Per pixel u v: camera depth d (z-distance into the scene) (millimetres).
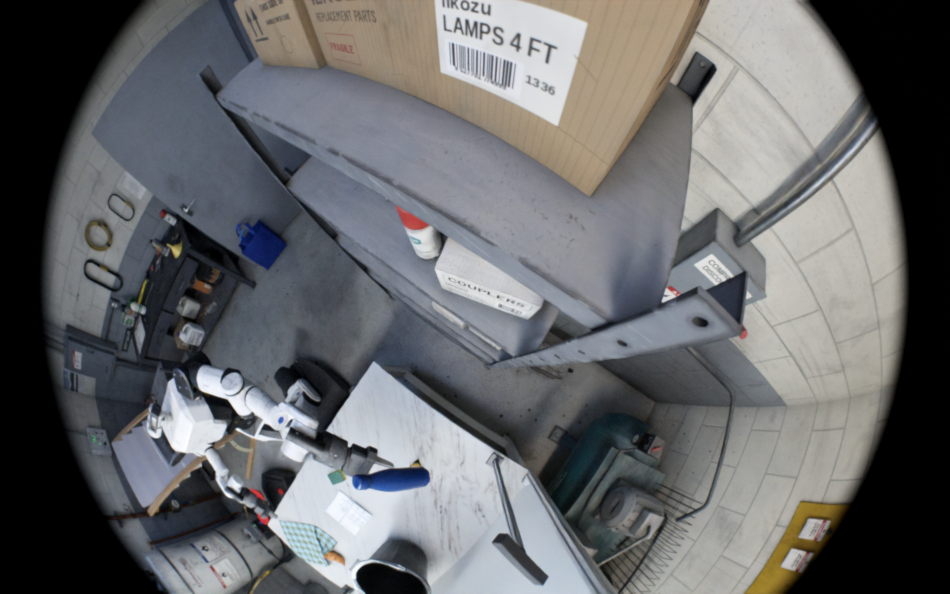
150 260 1067
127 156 414
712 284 438
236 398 491
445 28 134
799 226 235
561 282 166
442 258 474
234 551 645
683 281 503
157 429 322
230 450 1459
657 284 167
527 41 113
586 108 129
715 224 380
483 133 207
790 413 477
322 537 802
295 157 1776
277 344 1803
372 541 828
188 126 775
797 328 351
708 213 422
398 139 205
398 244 615
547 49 111
